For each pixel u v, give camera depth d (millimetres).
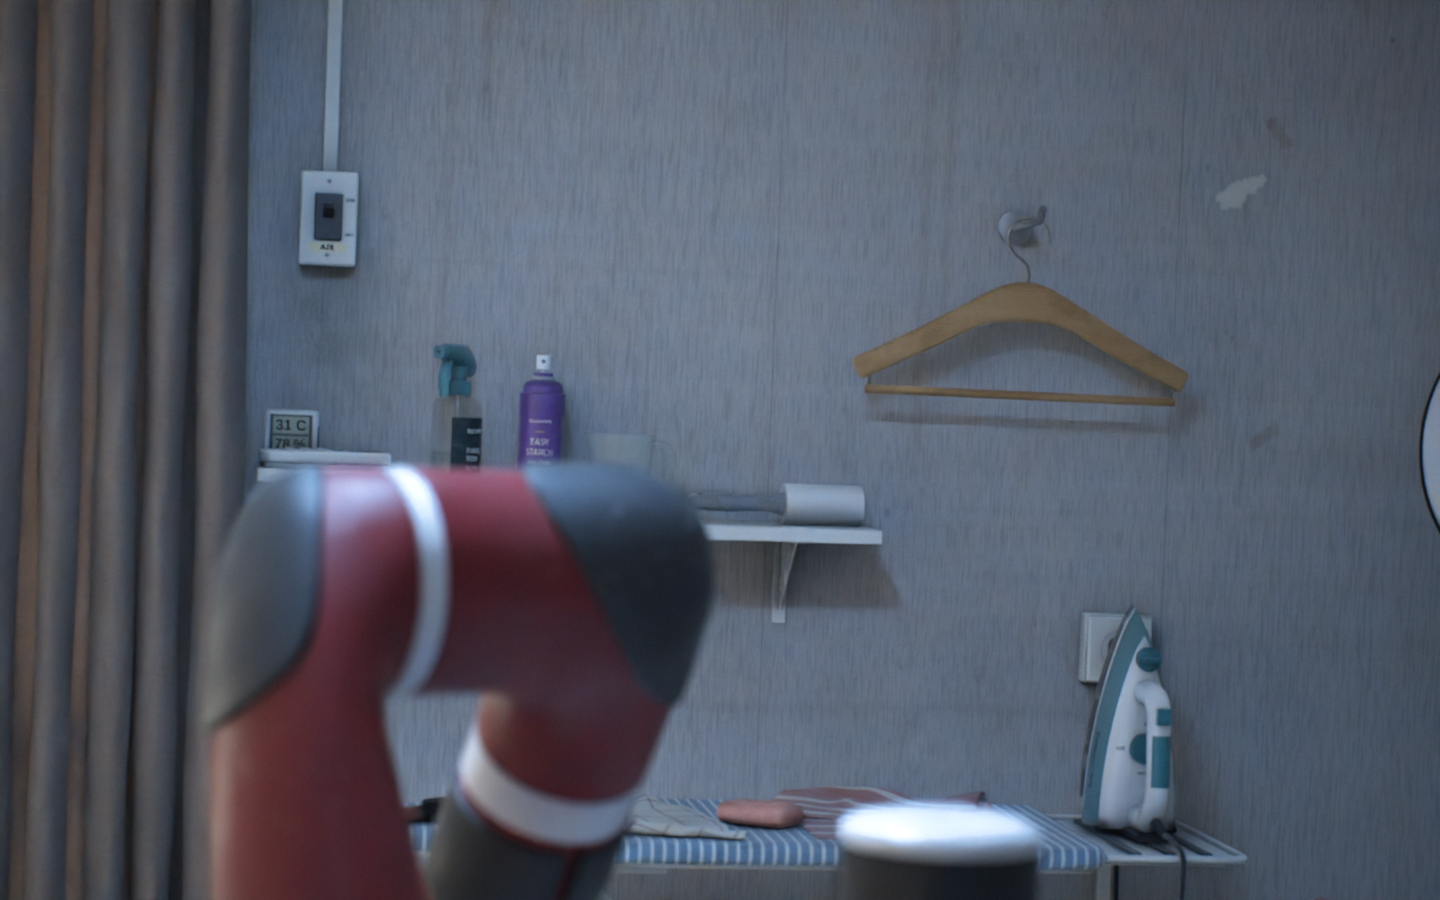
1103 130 3560
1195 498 3594
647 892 3499
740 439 3499
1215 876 3613
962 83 3530
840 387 3517
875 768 3539
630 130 3466
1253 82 3589
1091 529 3573
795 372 3508
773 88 3493
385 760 1156
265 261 3402
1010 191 3544
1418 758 3651
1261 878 3623
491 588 1206
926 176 3526
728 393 3495
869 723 3536
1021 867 1085
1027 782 3570
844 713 3531
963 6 3527
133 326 3182
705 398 3491
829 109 3504
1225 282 3591
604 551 1233
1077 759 3580
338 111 3397
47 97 3314
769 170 3495
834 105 3505
